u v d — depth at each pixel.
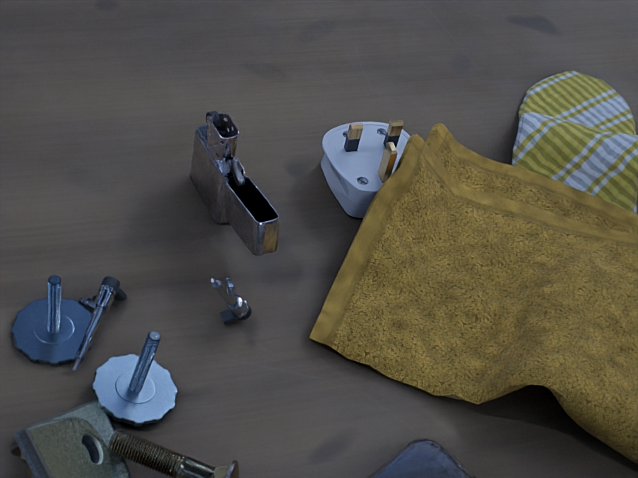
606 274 0.600
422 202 0.619
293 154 0.653
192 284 0.583
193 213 0.613
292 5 0.737
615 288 0.593
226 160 0.589
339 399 0.554
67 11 0.699
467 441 0.551
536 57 0.744
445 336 0.579
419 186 0.618
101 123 0.644
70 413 0.518
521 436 0.557
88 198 0.608
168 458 0.499
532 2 0.781
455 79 0.717
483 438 0.553
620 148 0.658
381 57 0.719
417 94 0.703
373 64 0.714
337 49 0.717
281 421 0.541
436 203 0.627
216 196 0.599
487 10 0.767
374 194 0.616
